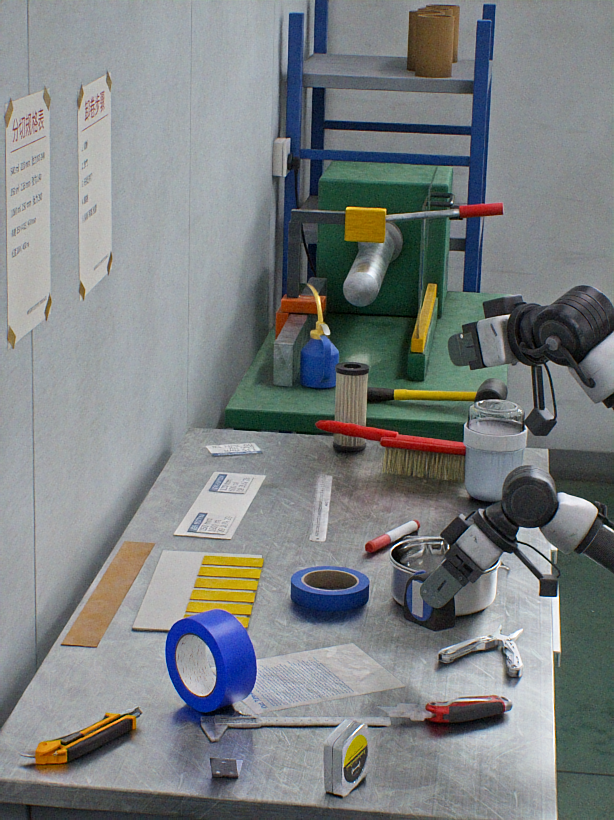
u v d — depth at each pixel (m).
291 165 4.660
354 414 3.315
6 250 2.244
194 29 3.434
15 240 2.280
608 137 5.635
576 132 5.642
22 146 2.287
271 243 4.715
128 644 2.481
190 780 2.118
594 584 5.073
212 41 3.640
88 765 2.146
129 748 2.190
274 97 4.607
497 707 2.293
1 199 2.209
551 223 5.726
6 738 2.206
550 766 2.176
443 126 5.246
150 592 2.649
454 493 3.122
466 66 4.986
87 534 2.784
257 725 2.250
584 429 5.891
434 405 3.670
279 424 3.606
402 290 4.365
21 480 2.379
